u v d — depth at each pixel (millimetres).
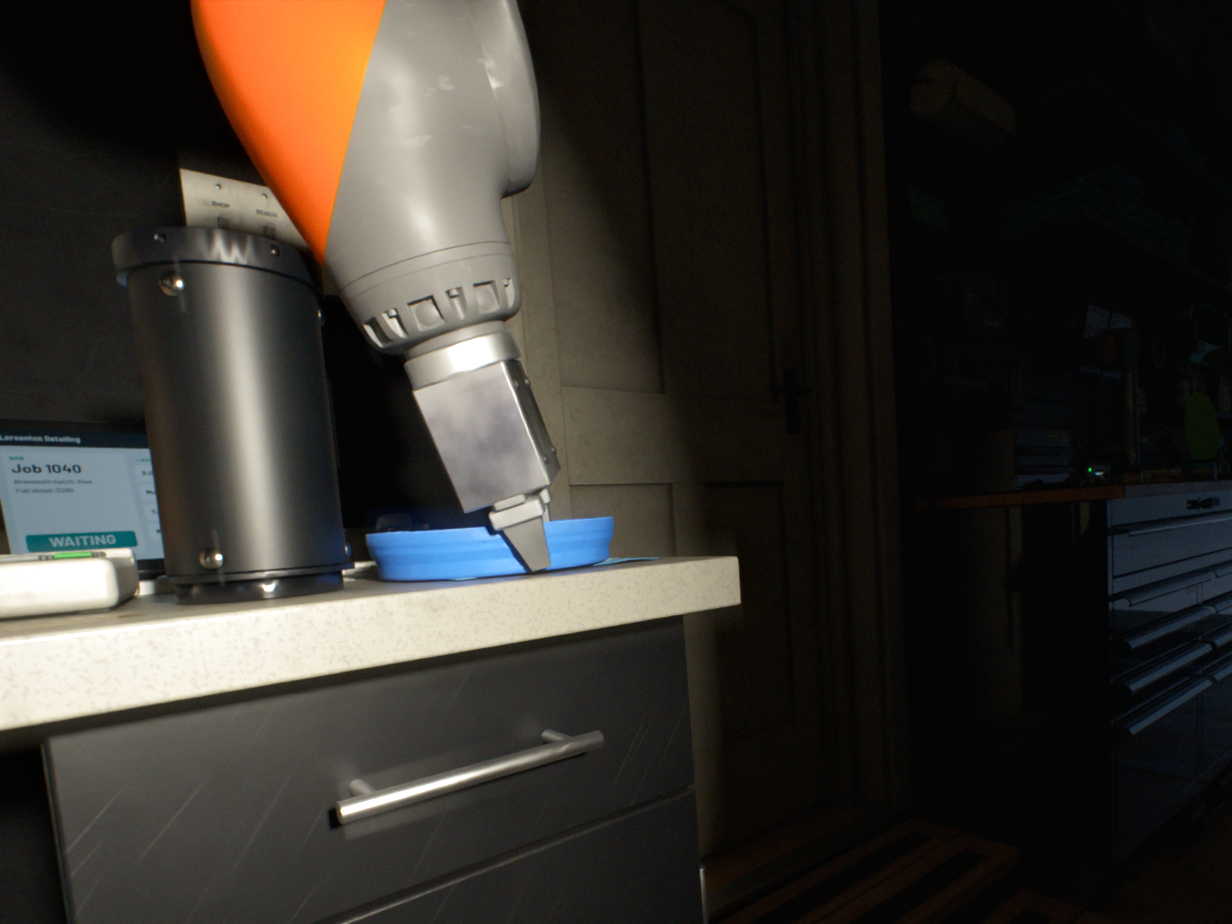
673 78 1492
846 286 1701
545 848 528
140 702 329
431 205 388
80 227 796
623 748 570
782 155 1703
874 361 1688
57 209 783
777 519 1745
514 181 436
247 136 376
